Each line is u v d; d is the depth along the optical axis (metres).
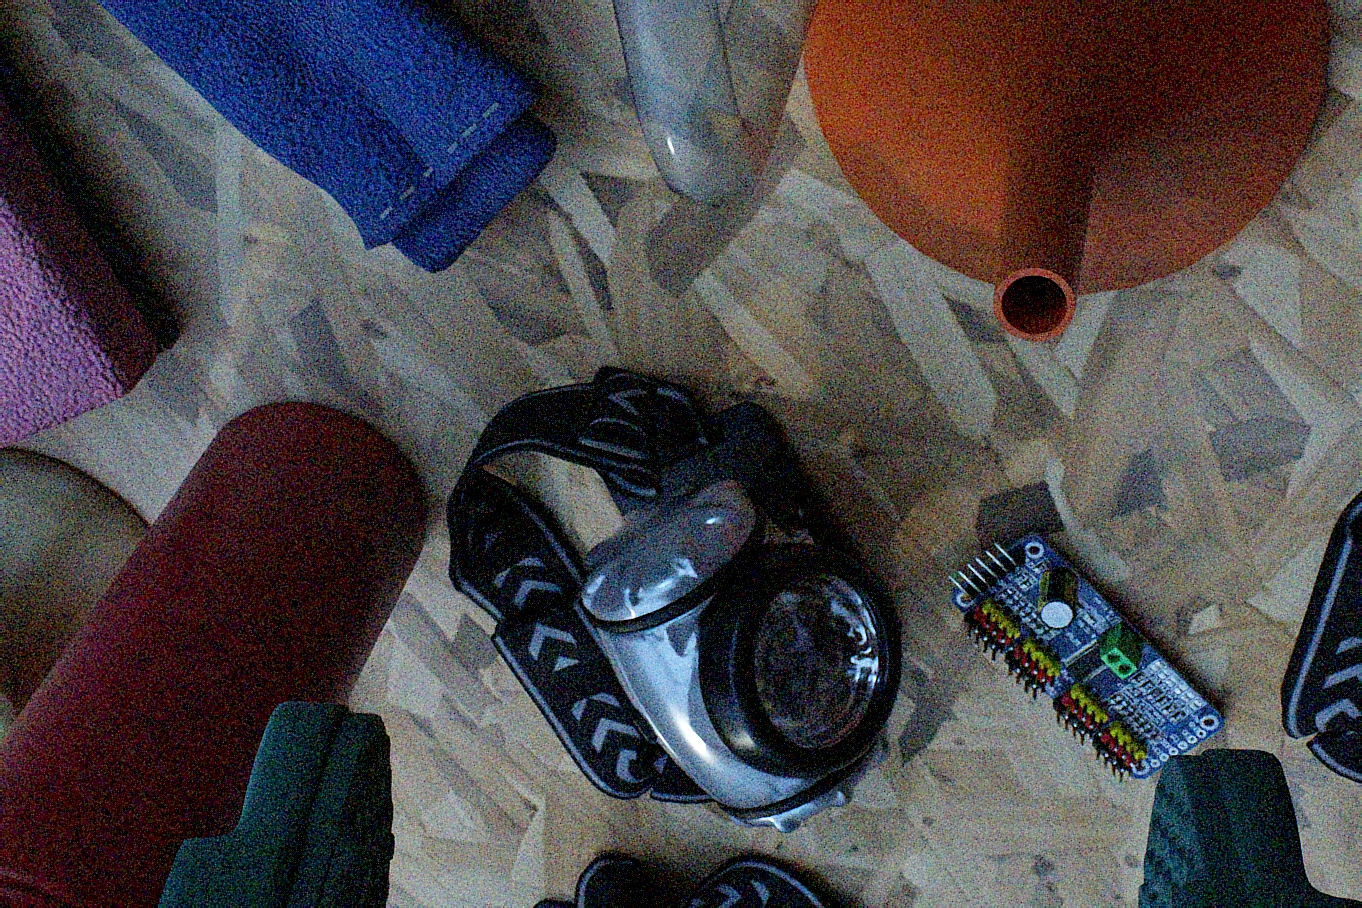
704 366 0.474
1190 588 0.474
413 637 0.521
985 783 0.508
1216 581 0.472
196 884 0.200
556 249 0.468
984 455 0.470
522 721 0.526
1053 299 0.347
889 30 0.406
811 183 0.450
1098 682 0.485
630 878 0.531
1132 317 0.449
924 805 0.514
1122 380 0.456
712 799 0.522
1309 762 0.488
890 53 0.406
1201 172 0.400
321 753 0.218
